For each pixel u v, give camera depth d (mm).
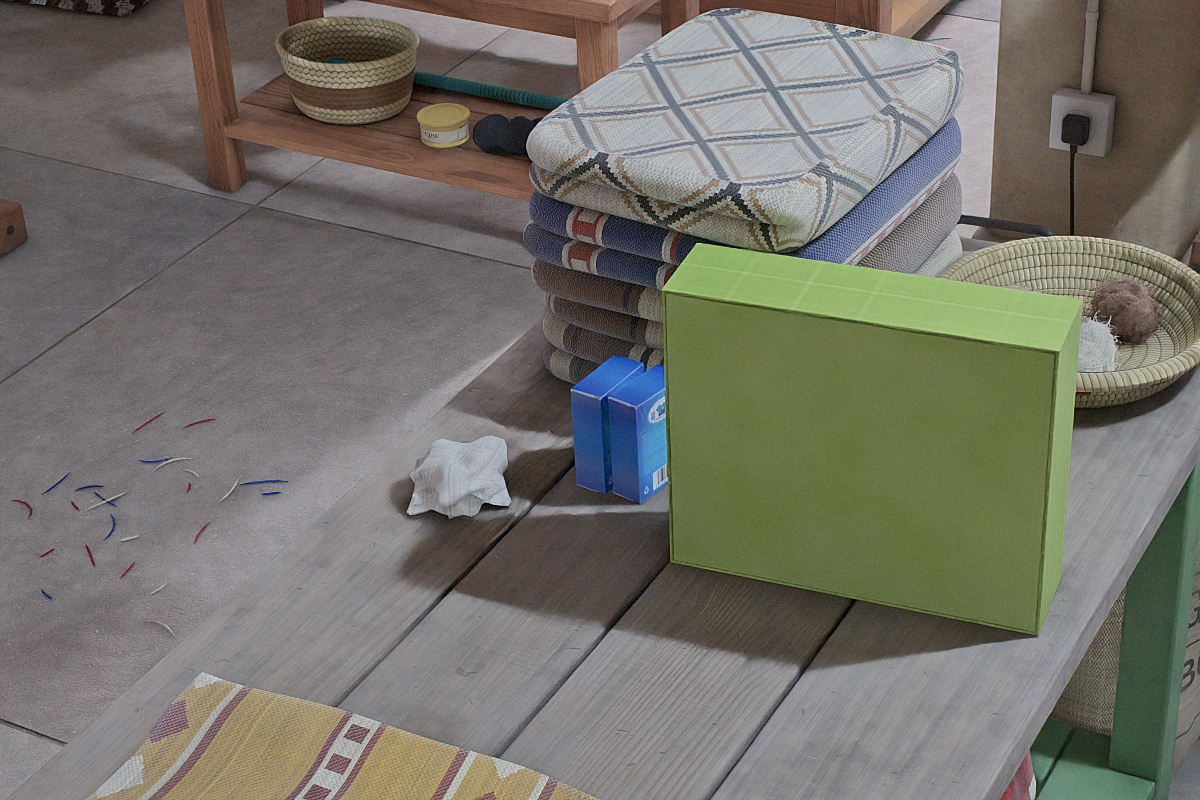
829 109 1981
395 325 3612
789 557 1756
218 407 3421
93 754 1636
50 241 3917
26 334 3641
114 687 2855
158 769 1611
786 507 1733
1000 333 1597
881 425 1661
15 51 4655
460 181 3769
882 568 1727
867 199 1953
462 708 1661
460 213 3939
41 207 4032
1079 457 1908
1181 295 2063
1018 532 1663
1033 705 1636
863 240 1936
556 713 1652
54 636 2951
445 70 4477
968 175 3977
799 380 1668
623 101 2010
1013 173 3374
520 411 2010
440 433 1984
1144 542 1829
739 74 2043
